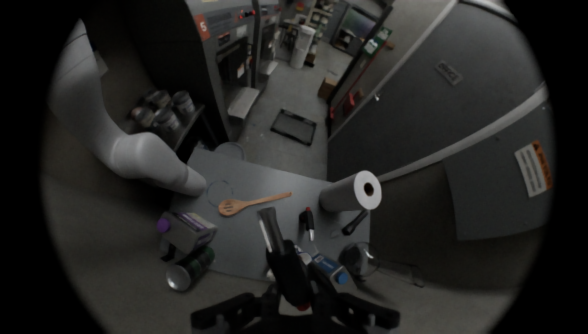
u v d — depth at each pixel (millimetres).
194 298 154
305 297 84
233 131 1254
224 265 325
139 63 364
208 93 662
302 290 85
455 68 292
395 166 667
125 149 110
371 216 739
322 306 56
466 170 237
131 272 102
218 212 394
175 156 237
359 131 1144
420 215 430
